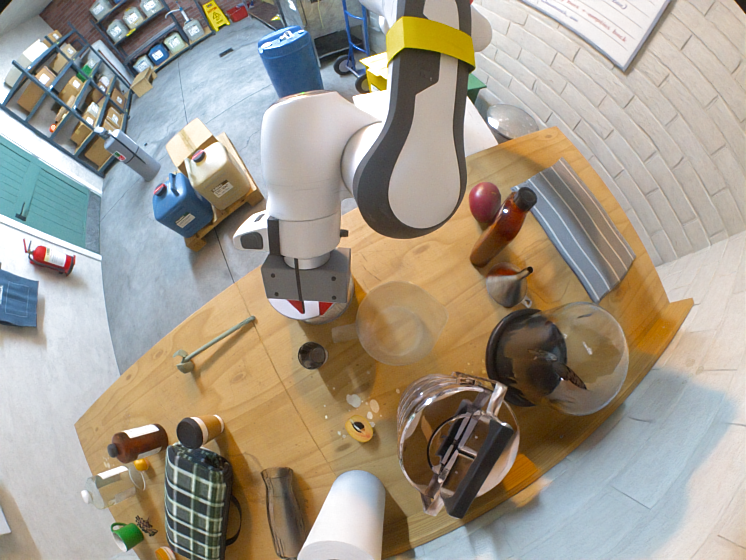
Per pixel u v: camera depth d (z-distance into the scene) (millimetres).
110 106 1669
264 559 463
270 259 333
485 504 375
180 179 1157
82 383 1104
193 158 1080
